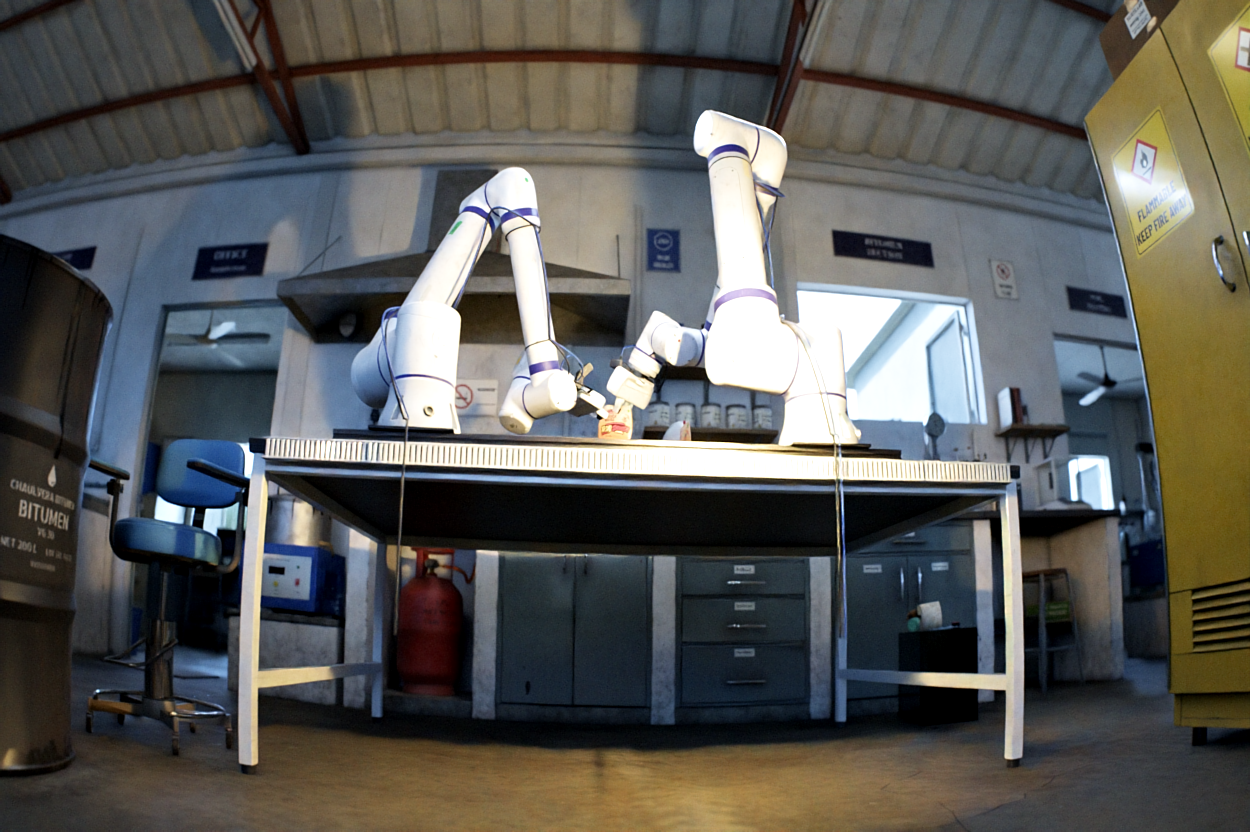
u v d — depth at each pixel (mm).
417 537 2742
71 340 1087
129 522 1501
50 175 4082
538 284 2022
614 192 4260
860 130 4262
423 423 1572
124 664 1360
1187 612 1325
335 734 2146
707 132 1871
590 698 3035
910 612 2990
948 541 3269
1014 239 4381
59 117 3645
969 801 1267
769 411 3842
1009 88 3834
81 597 3222
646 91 4119
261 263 4047
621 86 4056
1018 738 1535
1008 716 1567
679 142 4334
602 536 2610
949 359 4558
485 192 2066
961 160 4386
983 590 3226
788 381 1690
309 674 1805
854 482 1642
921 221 4351
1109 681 3133
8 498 921
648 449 1617
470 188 3822
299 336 3950
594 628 3104
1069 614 3589
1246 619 1118
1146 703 2118
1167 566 1420
